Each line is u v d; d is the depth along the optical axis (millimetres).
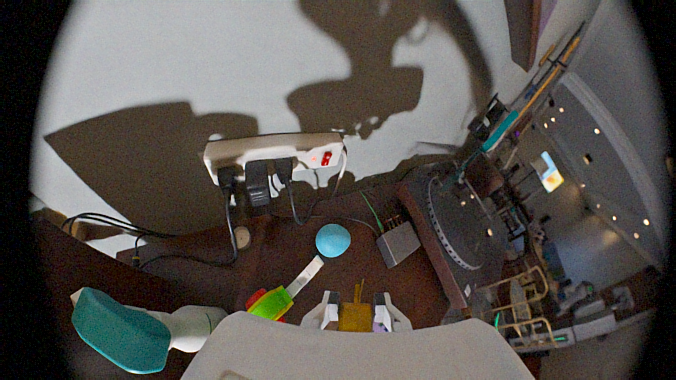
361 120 290
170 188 165
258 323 78
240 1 84
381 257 355
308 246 303
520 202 3621
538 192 3274
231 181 169
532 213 3496
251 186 176
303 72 173
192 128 138
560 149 2370
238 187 256
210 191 222
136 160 104
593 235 1363
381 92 257
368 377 55
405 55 213
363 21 151
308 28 134
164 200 169
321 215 352
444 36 202
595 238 1274
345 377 55
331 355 66
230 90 140
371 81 230
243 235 255
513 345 842
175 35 69
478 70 309
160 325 55
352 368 59
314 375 55
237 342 62
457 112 439
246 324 75
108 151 69
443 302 348
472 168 615
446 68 267
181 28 69
